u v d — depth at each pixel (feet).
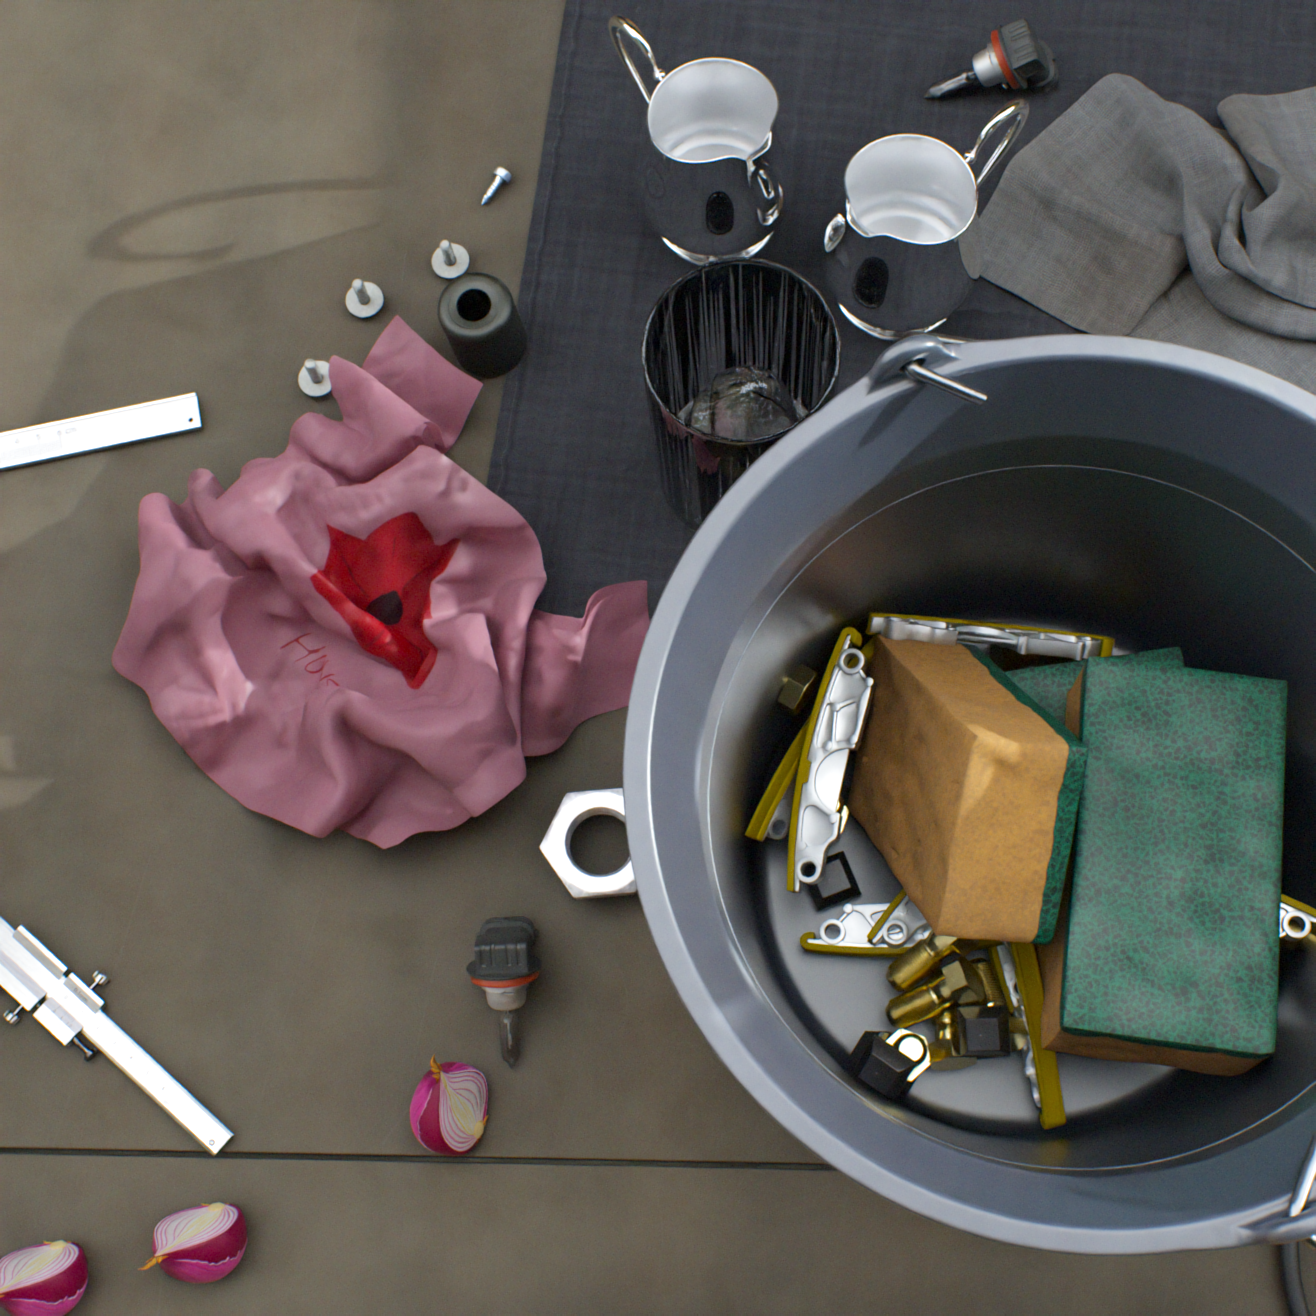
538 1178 2.998
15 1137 3.042
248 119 3.444
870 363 3.288
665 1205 2.981
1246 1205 2.239
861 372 3.285
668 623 2.420
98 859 3.141
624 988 3.061
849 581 2.830
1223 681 2.742
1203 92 3.383
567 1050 3.042
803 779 2.938
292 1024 3.067
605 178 3.387
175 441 3.306
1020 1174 2.360
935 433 2.552
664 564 3.218
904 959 2.951
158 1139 3.033
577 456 3.269
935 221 3.280
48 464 3.305
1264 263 3.204
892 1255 2.951
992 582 3.047
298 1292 2.972
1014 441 2.596
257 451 3.296
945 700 2.673
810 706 3.132
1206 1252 2.935
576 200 3.380
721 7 3.457
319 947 3.094
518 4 3.478
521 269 3.357
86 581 3.253
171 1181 3.018
